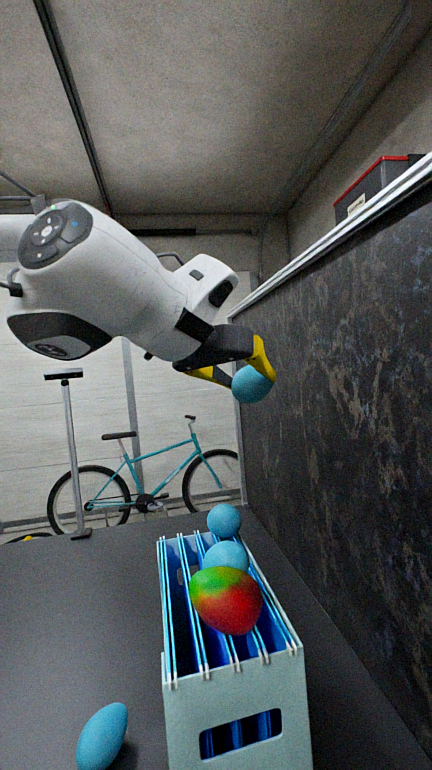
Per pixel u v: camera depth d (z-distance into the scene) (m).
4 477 3.018
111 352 3.134
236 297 3.315
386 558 0.539
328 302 0.638
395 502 0.505
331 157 2.509
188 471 2.831
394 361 0.479
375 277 0.501
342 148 2.361
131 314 0.326
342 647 0.678
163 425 3.241
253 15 1.468
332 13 1.491
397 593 0.520
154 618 0.801
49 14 1.329
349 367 0.591
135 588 0.920
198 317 0.369
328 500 0.712
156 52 1.594
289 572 0.932
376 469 0.543
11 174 2.419
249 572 0.535
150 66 1.661
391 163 1.388
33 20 1.426
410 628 0.500
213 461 3.334
